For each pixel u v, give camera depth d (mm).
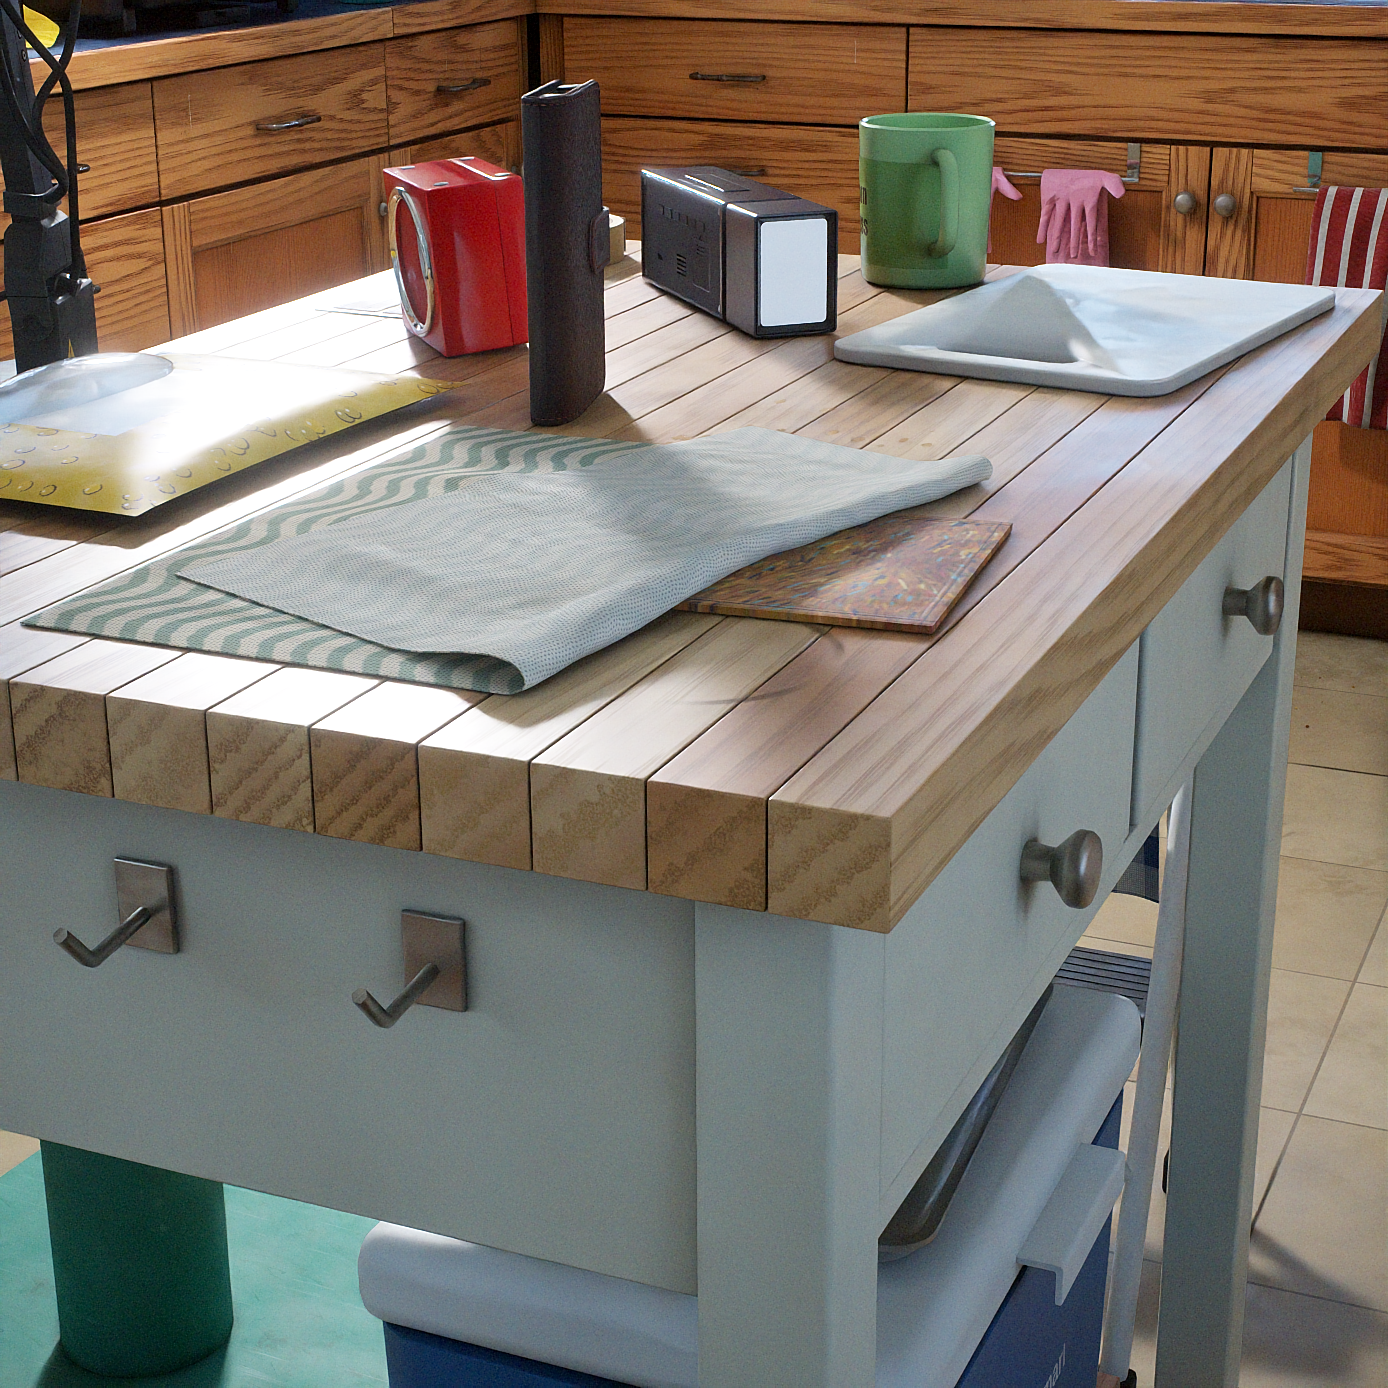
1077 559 980
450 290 1328
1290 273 3518
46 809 920
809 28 3679
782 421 1200
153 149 3007
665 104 3807
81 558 990
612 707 824
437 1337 1306
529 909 846
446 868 854
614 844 774
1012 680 846
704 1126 837
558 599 920
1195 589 1258
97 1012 941
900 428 1185
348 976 887
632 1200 867
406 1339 1305
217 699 834
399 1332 1310
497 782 785
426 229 1320
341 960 886
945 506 1054
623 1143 861
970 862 936
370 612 914
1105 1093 1476
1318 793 3136
